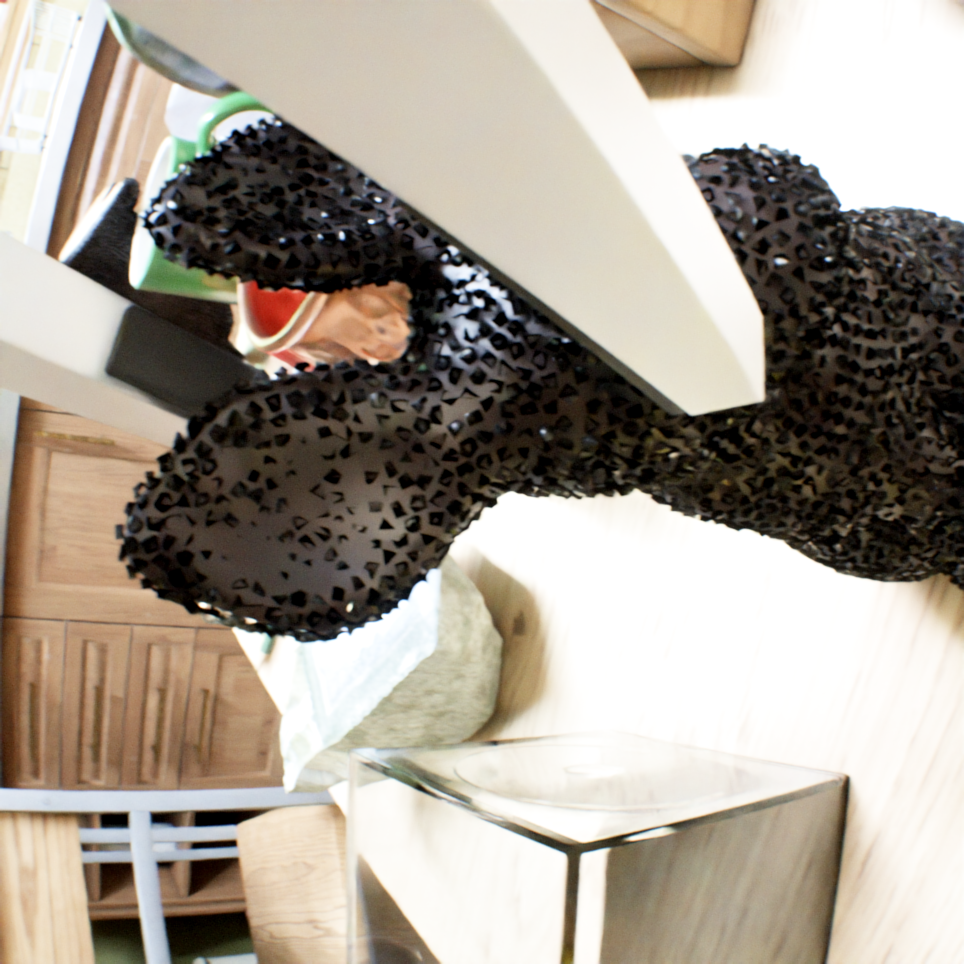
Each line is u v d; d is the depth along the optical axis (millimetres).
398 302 175
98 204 425
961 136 147
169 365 79
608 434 78
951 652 143
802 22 183
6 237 68
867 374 88
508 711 258
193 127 1037
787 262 72
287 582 79
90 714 1734
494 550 273
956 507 98
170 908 2000
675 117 220
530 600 255
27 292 69
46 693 1662
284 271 77
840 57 173
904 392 92
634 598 218
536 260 50
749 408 82
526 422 80
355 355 188
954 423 99
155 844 2039
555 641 243
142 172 1476
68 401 80
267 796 945
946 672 143
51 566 1604
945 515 99
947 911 133
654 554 213
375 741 255
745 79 199
